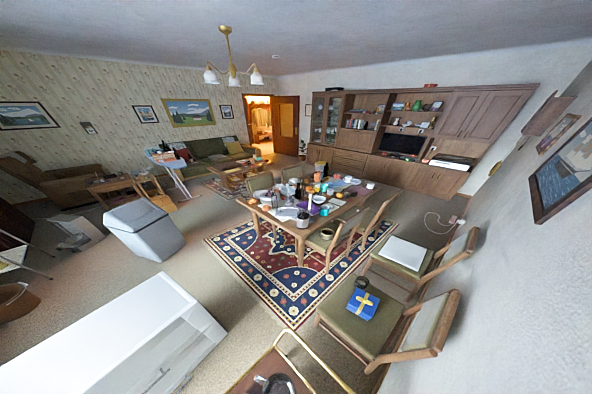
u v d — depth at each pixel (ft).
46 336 4.317
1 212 6.430
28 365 2.262
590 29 5.418
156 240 5.864
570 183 2.208
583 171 2.132
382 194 11.044
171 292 3.133
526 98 6.906
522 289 1.792
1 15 4.709
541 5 4.099
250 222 8.395
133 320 2.731
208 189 11.564
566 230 1.796
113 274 5.868
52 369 2.229
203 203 9.975
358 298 3.520
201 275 5.849
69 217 6.467
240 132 15.914
